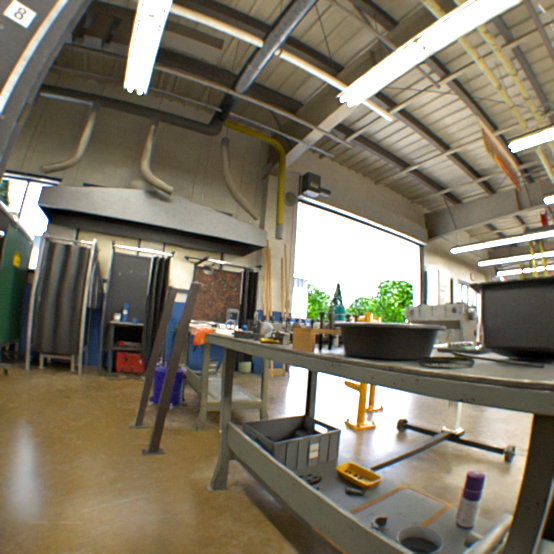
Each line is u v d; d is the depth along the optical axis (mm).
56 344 3244
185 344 3129
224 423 1397
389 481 1081
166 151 5047
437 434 2039
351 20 3244
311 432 1486
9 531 622
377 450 1957
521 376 342
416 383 465
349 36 3540
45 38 476
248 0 3011
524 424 2200
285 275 5759
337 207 6769
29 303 3674
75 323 3410
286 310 5564
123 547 768
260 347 976
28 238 3352
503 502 1071
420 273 8870
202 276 5220
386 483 1065
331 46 3777
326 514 715
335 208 6767
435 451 1866
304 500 809
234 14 3172
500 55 2407
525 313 505
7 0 359
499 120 4652
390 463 1512
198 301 5142
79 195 3393
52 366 3482
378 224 7528
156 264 4040
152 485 1260
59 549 647
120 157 4585
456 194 8146
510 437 1941
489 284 589
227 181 4335
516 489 1161
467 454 1744
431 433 2087
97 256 3945
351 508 888
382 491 1000
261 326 1448
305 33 3549
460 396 391
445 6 2401
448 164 6649
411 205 8994
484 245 8013
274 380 4767
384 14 3007
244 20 3251
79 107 4166
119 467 1366
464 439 1835
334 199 6744
